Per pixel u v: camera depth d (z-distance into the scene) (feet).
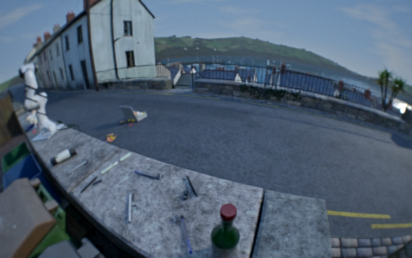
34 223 0.822
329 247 1.158
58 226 1.128
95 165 2.260
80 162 2.278
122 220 1.479
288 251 1.222
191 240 1.376
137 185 1.977
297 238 1.333
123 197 1.770
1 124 6.743
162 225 1.503
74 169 2.081
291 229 1.436
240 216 1.646
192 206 1.751
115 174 2.122
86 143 2.847
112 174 2.115
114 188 1.881
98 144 2.834
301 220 1.520
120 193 1.820
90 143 2.857
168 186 2.005
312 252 1.159
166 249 1.264
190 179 2.144
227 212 0.834
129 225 1.440
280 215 1.614
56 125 3.616
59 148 2.599
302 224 1.472
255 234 1.639
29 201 1.043
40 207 1.092
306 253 1.164
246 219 1.608
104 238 3.591
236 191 1.971
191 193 1.920
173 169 2.315
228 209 0.852
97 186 1.863
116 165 2.306
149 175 2.124
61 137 3.040
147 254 1.194
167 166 2.369
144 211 1.634
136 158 2.503
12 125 8.300
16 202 0.899
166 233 1.424
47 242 0.905
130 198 1.747
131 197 1.787
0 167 4.532
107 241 3.531
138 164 2.371
